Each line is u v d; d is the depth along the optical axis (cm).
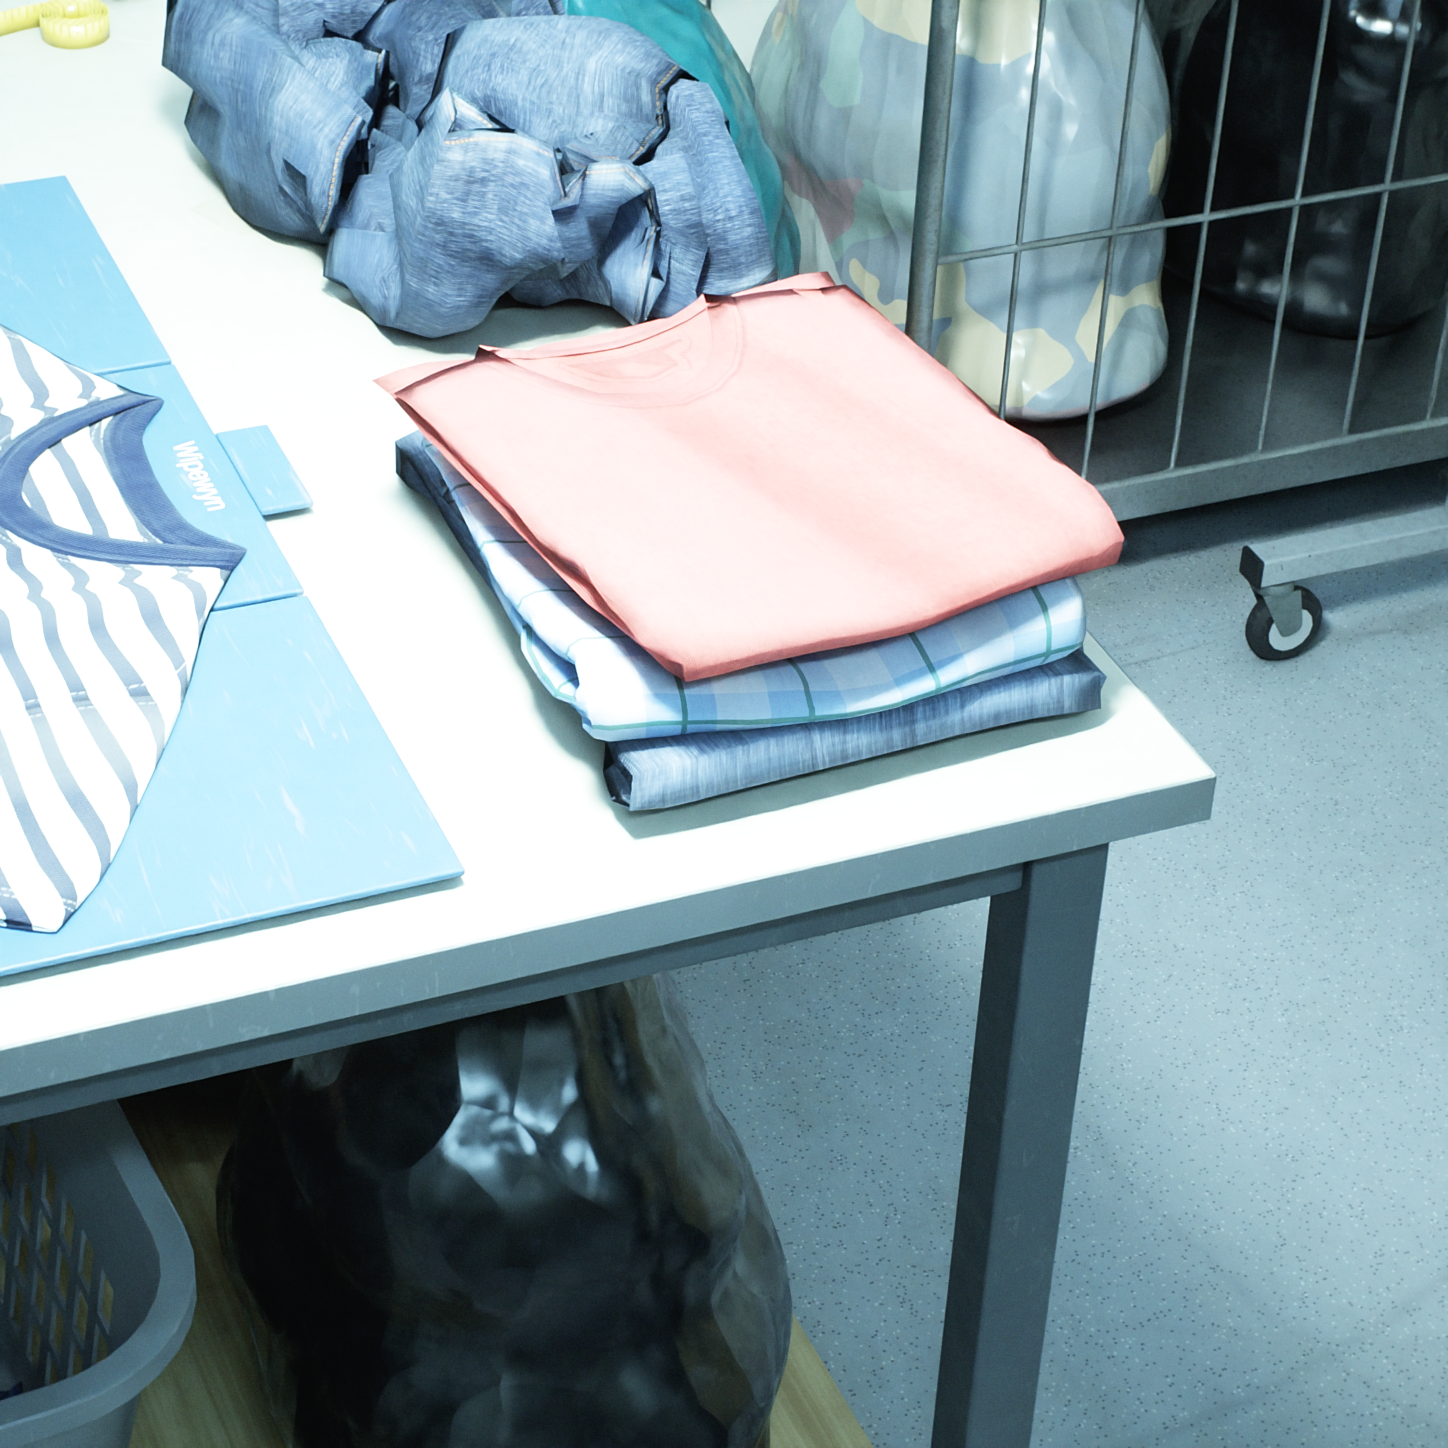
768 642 149.2
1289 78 321.2
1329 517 341.0
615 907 149.3
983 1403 183.2
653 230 184.3
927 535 157.4
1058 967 166.6
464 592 168.6
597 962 155.9
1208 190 299.6
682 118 190.4
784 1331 204.2
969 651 155.7
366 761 155.4
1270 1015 278.9
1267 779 305.1
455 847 152.2
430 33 200.6
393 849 150.2
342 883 148.2
